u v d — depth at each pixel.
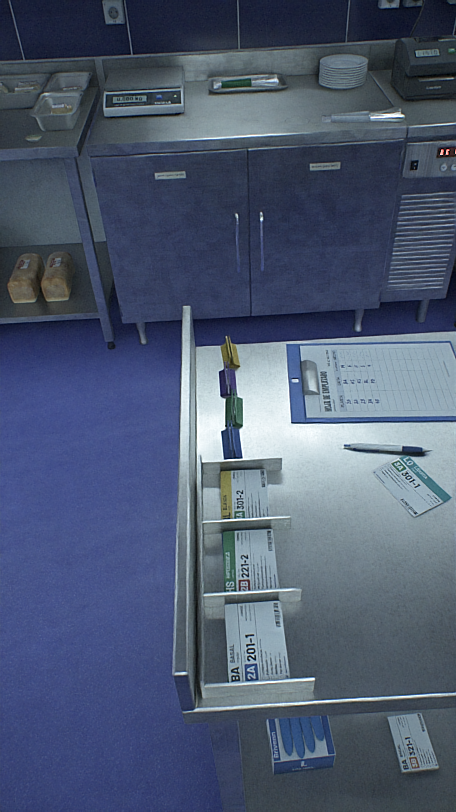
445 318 2.824
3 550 1.980
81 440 2.334
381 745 1.287
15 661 1.709
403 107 2.268
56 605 1.829
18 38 2.516
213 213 2.306
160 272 2.465
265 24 2.521
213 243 2.390
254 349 1.234
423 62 2.226
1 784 1.489
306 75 2.617
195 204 2.279
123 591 1.854
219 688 0.719
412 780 1.239
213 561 0.874
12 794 1.472
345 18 2.522
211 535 0.907
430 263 2.554
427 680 0.741
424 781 1.237
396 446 1.011
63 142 2.141
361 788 1.232
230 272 2.480
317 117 2.229
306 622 0.801
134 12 2.473
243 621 0.793
